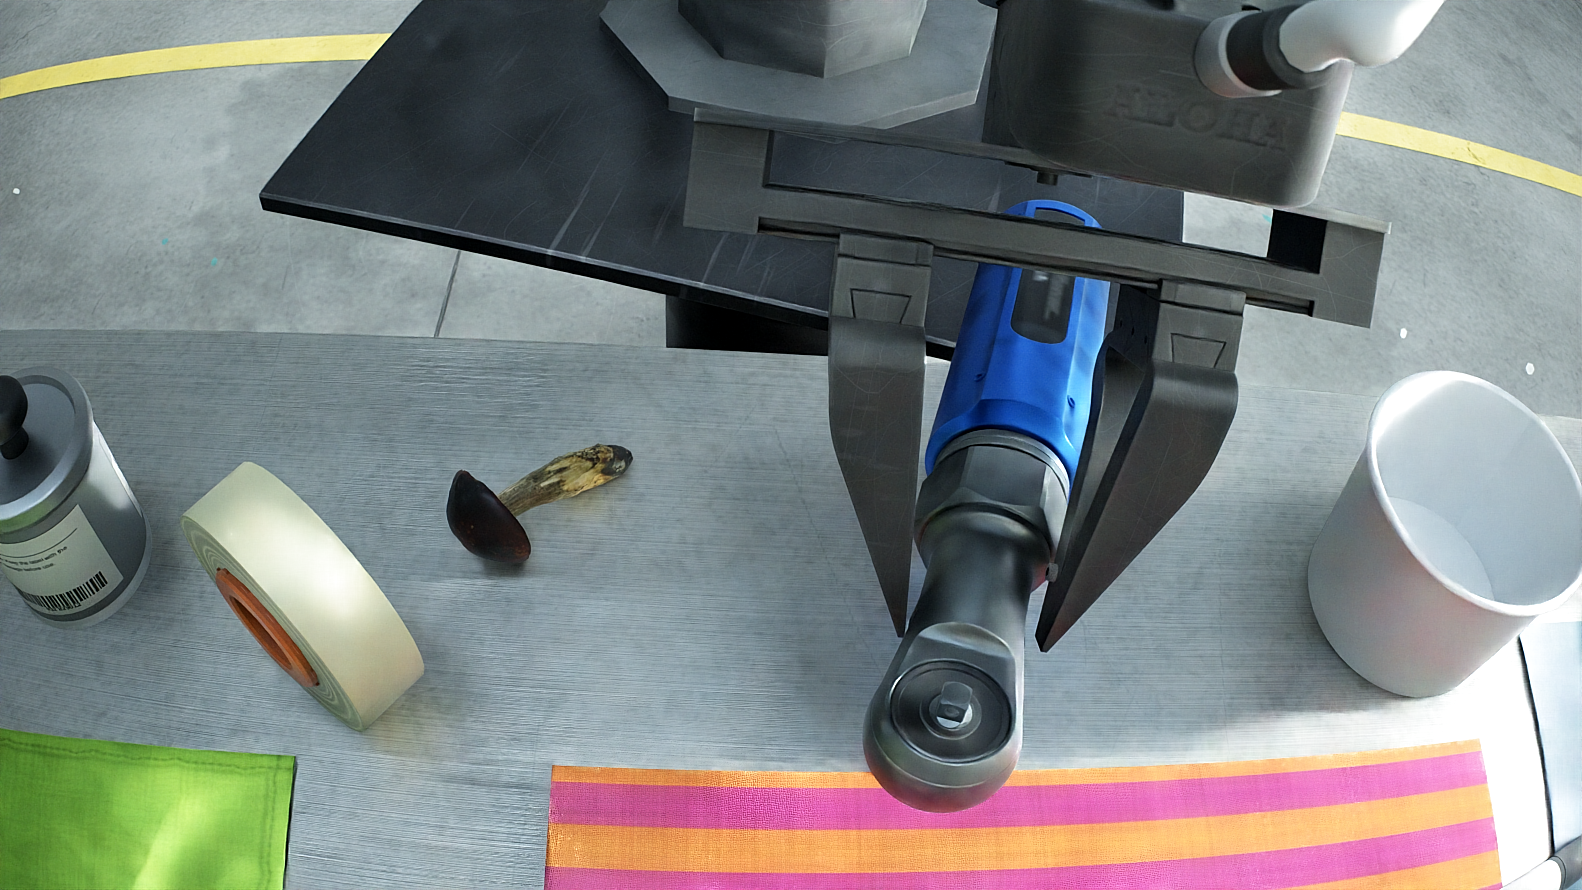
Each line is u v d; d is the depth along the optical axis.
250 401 0.421
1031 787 0.352
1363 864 0.339
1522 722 0.375
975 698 0.263
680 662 0.374
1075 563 0.277
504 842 0.335
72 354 0.429
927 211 0.247
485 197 0.550
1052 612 0.287
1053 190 0.581
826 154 0.583
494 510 0.363
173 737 0.342
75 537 0.332
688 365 0.445
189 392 0.422
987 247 0.252
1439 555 0.408
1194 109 0.153
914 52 0.627
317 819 0.333
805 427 0.432
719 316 0.751
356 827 0.333
